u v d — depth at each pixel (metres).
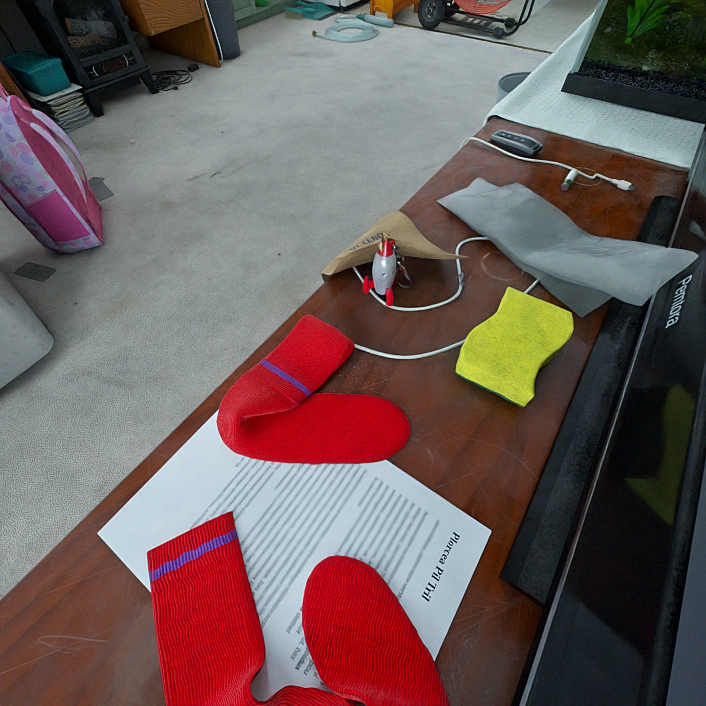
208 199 1.511
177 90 2.135
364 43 2.526
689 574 0.159
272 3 2.846
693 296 0.280
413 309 0.370
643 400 0.253
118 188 1.569
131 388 1.010
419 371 0.331
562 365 0.332
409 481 0.276
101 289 1.228
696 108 0.562
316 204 1.478
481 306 0.374
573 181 0.498
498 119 0.602
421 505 0.266
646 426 0.234
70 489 0.859
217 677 0.212
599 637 0.170
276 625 0.228
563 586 0.208
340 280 0.399
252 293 1.206
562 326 0.321
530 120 0.589
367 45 2.503
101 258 1.316
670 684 0.140
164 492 0.274
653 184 0.490
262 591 0.238
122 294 1.213
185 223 1.423
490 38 2.539
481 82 2.124
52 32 1.671
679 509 0.178
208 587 0.236
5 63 1.719
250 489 0.275
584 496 0.242
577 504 0.253
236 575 0.239
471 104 1.965
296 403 0.297
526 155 0.538
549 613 0.204
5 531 0.810
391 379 0.327
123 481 0.280
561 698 0.167
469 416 0.306
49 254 1.334
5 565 0.773
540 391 0.318
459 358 0.314
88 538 0.258
